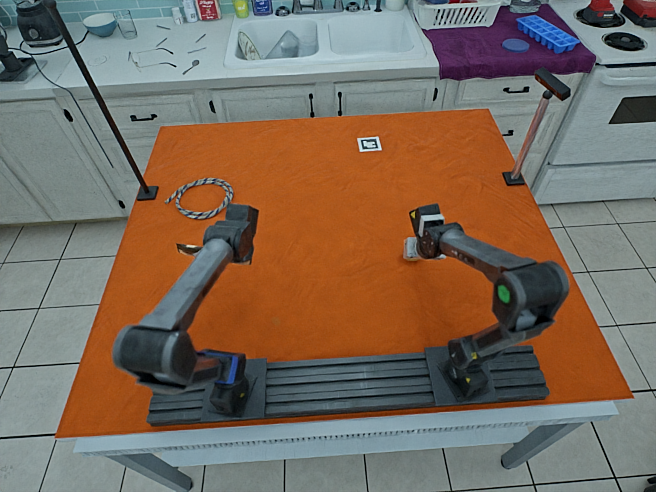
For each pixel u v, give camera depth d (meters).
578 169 2.221
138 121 1.876
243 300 1.132
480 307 1.103
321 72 1.721
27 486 1.603
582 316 1.079
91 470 1.634
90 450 0.905
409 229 1.279
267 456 1.436
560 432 1.192
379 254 1.221
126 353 0.542
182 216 1.334
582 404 0.943
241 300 1.133
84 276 2.225
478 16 1.977
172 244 1.262
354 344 1.045
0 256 2.325
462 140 1.546
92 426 0.933
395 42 2.091
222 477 1.609
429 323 1.076
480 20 1.941
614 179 2.298
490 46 1.817
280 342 1.052
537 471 1.598
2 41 1.665
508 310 0.596
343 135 1.581
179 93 1.793
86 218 2.322
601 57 1.741
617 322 1.986
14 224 2.446
